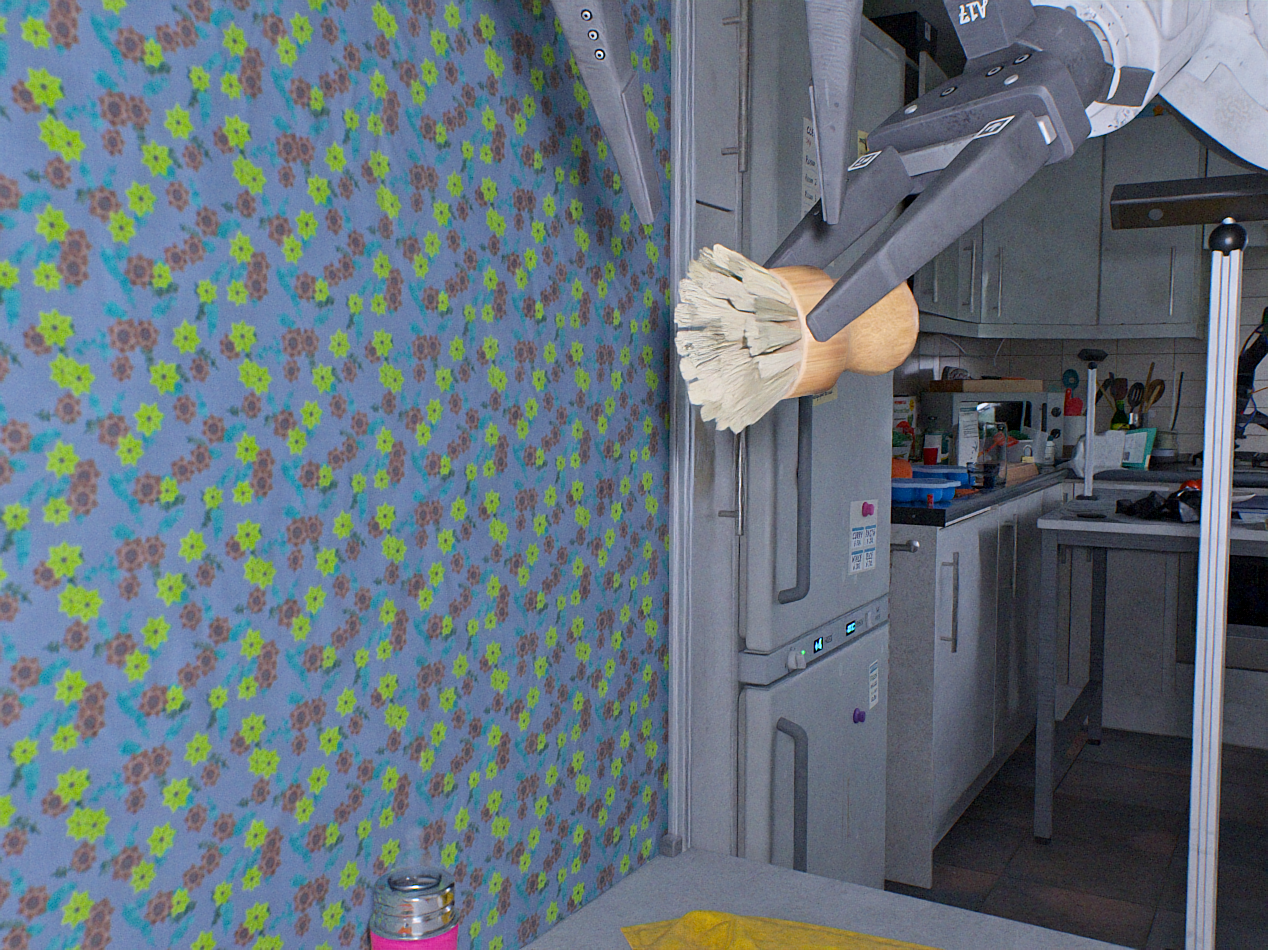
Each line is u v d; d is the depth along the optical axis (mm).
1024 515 3633
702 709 1734
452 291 928
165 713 719
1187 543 2919
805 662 1953
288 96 780
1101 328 4333
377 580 871
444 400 926
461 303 938
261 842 788
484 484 973
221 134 736
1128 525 2969
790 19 1776
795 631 1898
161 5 697
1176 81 576
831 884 1181
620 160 402
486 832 996
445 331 923
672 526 1238
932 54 3664
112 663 687
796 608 1898
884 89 2163
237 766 768
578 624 1102
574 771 1107
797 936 1066
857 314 434
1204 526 954
